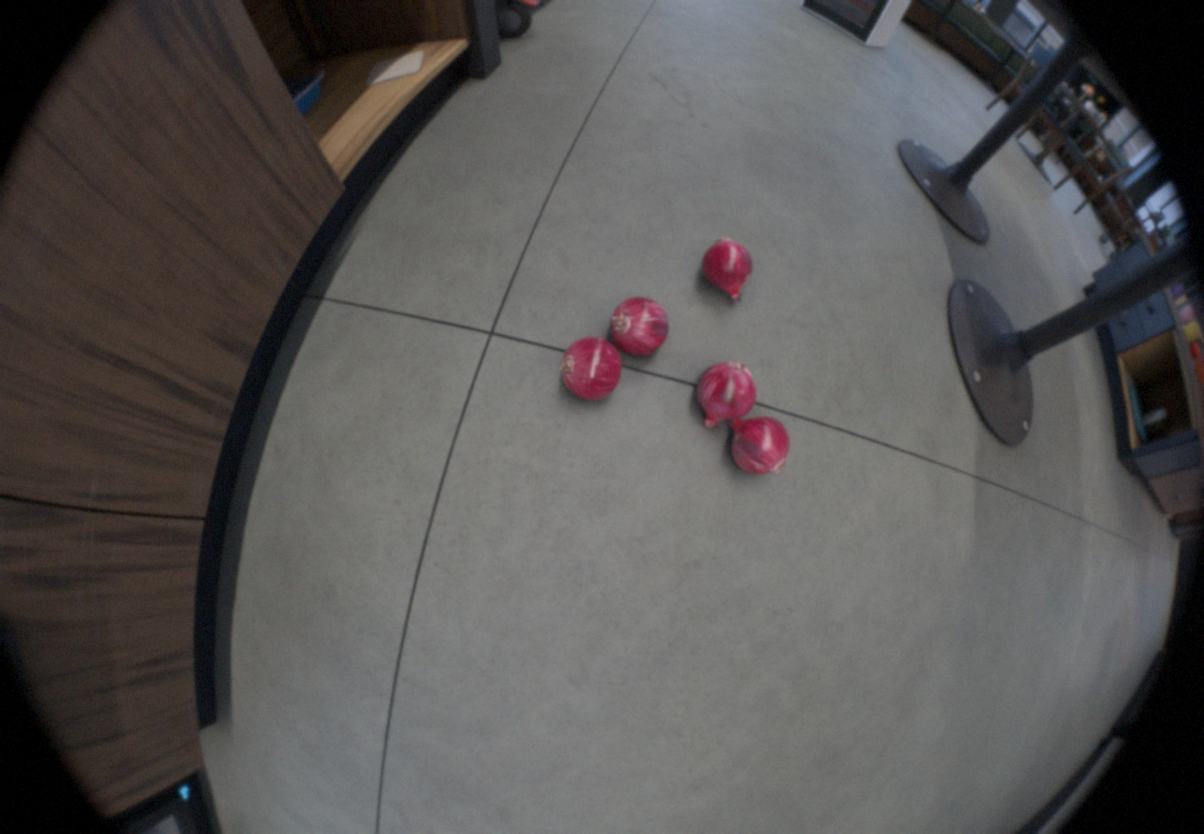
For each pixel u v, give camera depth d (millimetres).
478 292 512
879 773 341
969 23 1162
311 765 326
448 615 410
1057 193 1047
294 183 336
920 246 598
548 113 620
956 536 449
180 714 206
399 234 535
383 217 544
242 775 290
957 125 878
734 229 560
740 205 575
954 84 1156
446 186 562
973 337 523
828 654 407
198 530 303
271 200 313
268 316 378
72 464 125
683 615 421
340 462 448
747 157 612
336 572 413
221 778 274
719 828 331
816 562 439
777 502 458
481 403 474
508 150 587
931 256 594
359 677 379
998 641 393
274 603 392
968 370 511
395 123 541
